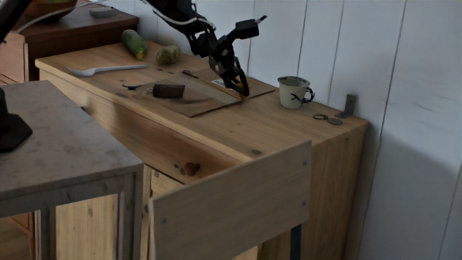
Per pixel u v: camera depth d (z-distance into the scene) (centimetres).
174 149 156.9
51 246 179.6
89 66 182.9
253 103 168.2
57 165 126.2
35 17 190.7
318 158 152.8
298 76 176.8
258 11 180.3
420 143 158.3
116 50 197.3
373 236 173.3
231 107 164.7
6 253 227.5
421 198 161.5
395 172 164.5
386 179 166.7
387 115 162.2
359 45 162.7
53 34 188.6
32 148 131.6
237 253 118.4
